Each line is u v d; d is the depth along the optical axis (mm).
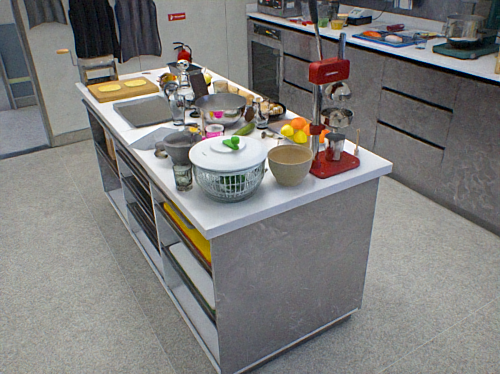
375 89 3161
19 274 2478
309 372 1891
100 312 2217
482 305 2196
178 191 1554
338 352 1976
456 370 1882
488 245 2601
